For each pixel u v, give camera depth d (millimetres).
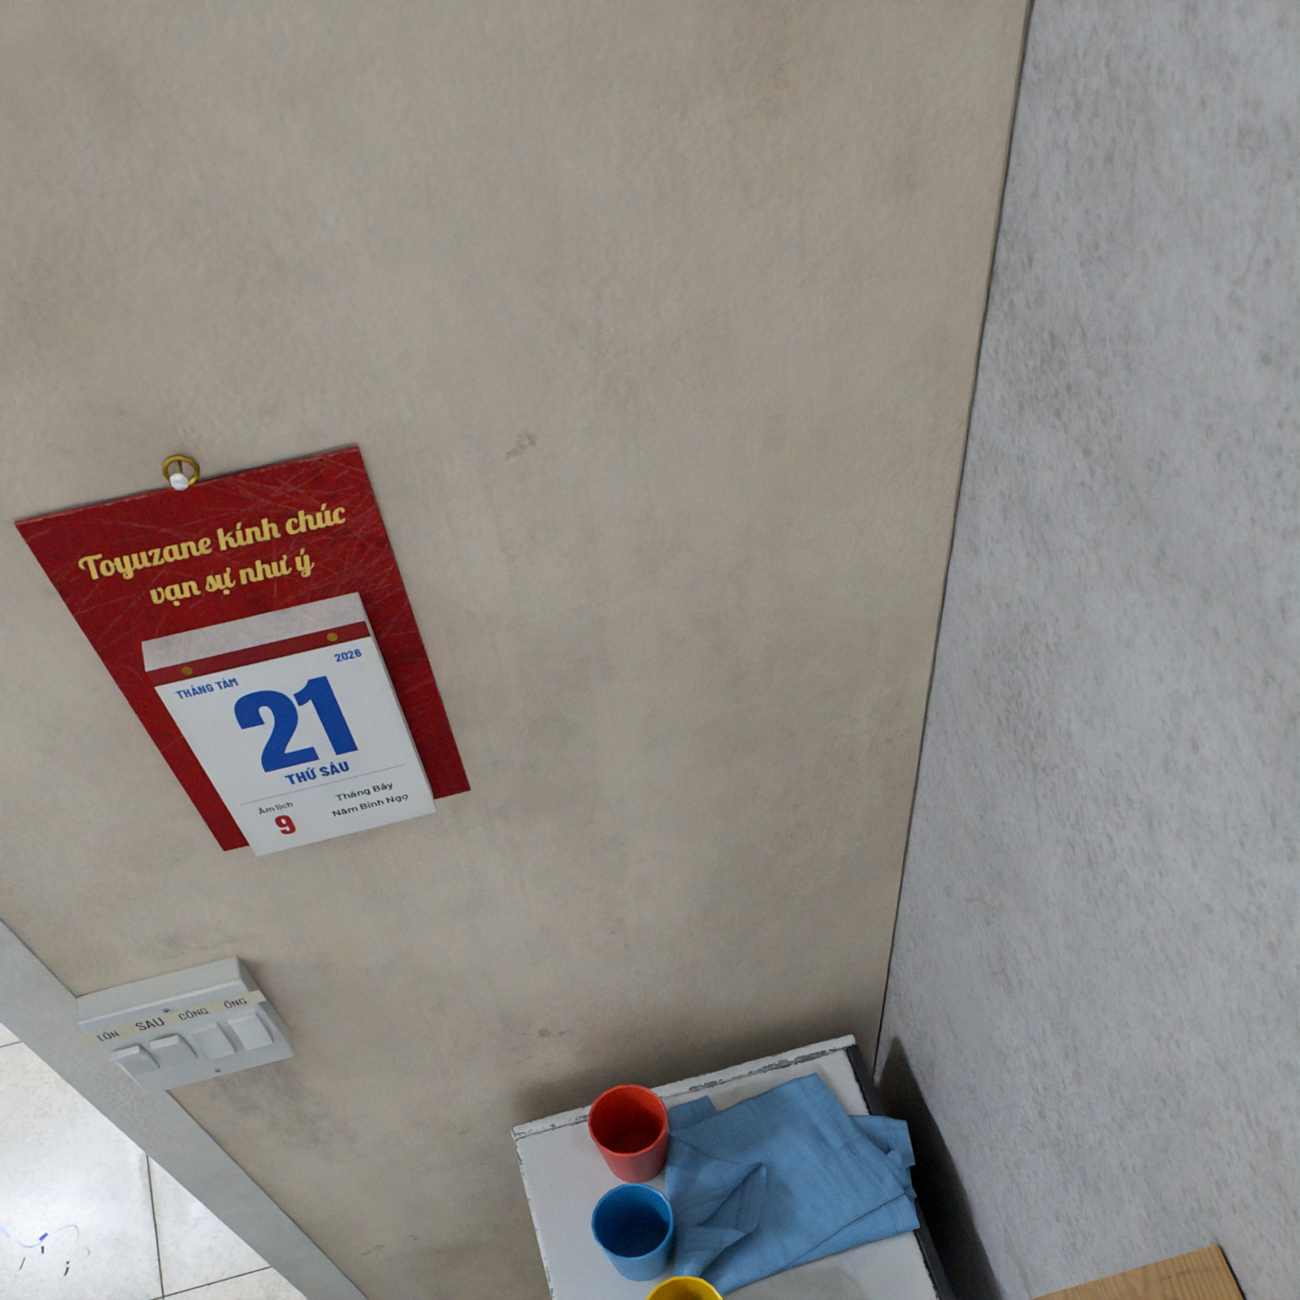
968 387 736
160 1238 2377
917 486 787
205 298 583
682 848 1036
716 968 1212
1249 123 460
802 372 699
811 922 1188
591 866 1024
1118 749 690
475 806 925
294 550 701
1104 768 713
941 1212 1382
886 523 805
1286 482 494
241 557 695
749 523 776
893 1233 1211
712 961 1199
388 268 594
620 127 570
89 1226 2390
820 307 669
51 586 684
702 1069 1384
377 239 582
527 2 521
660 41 546
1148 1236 836
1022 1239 1115
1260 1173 665
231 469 656
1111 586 649
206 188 546
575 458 705
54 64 496
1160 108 507
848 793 1035
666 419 700
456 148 559
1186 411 545
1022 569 745
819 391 712
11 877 859
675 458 723
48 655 720
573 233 603
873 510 794
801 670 898
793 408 716
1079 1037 858
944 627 894
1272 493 504
